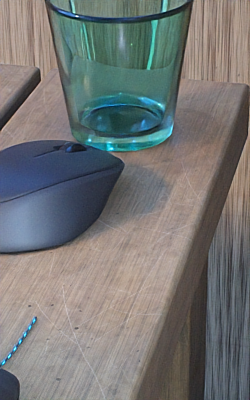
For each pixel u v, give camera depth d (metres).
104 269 0.500
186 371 0.695
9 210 0.513
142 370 0.435
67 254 0.513
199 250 0.548
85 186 0.529
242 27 0.936
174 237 0.525
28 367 0.436
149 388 0.448
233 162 0.648
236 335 1.091
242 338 1.091
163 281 0.491
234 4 0.928
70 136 0.628
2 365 0.435
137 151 0.610
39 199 0.516
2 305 0.476
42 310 0.472
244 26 0.935
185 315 0.524
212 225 0.586
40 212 0.515
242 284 1.061
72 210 0.523
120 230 0.532
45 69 1.003
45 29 0.983
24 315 0.469
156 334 0.457
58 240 0.517
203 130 0.633
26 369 0.435
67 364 0.438
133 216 0.544
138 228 0.533
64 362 0.439
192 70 0.967
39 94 0.684
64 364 0.438
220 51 0.951
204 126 0.638
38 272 0.499
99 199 0.537
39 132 0.634
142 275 0.495
